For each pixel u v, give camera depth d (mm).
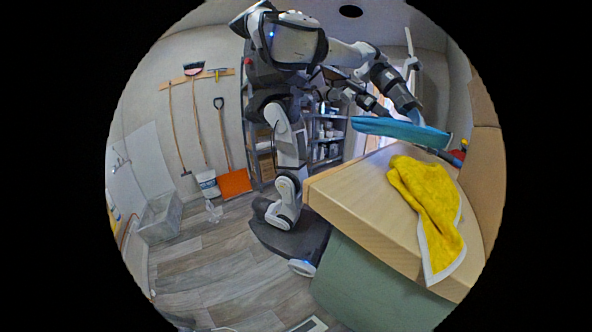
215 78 849
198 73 661
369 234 83
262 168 1412
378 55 165
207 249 718
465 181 102
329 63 184
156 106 467
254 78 375
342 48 148
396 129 123
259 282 593
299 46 132
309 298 521
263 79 362
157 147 666
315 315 407
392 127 125
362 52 166
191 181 1089
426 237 53
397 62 914
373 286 104
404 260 58
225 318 270
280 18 77
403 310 58
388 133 134
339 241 136
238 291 493
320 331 274
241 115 1286
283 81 355
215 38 497
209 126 1090
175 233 686
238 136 1408
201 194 1304
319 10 449
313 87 609
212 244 777
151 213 658
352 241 118
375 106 396
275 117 432
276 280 628
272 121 445
